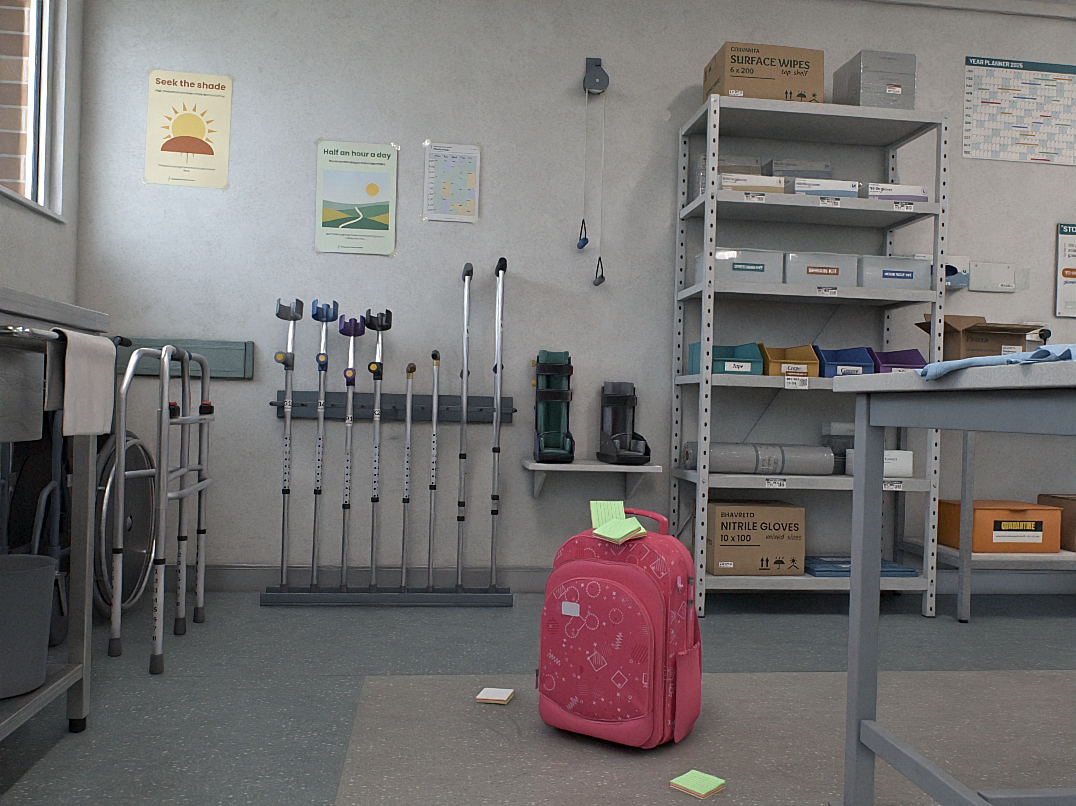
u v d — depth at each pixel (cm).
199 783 165.7
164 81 326.8
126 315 325.9
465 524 341.7
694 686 192.1
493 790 166.3
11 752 177.3
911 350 333.7
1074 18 370.1
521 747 187.7
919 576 325.7
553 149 344.9
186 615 292.2
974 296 366.8
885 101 323.7
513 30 342.6
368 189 335.8
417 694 219.8
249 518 331.8
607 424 337.0
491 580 324.3
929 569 321.0
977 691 235.5
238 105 330.3
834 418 359.7
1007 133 367.9
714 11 352.4
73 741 183.9
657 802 163.3
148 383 327.0
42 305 159.2
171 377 328.0
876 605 159.2
